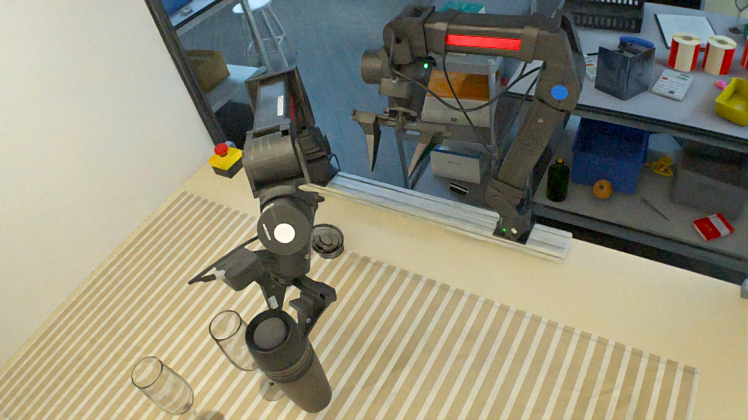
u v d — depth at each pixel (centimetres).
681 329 75.7
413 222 106.1
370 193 111.1
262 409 81.1
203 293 102.8
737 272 176.0
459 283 92.4
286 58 390.6
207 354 91.3
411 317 89.0
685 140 178.6
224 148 127.7
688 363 71.3
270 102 68.5
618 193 189.7
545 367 76.8
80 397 88.7
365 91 327.3
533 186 233.7
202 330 95.7
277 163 57.8
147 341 96.2
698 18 170.7
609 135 214.7
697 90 138.9
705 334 73.9
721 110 126.5
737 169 184.6
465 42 67.8
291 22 447.5
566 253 91.6
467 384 77.6
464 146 187.3
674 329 76.0
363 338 87.7
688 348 73.0
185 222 121.2
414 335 86.2
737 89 133.4
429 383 79.1
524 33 62.5
